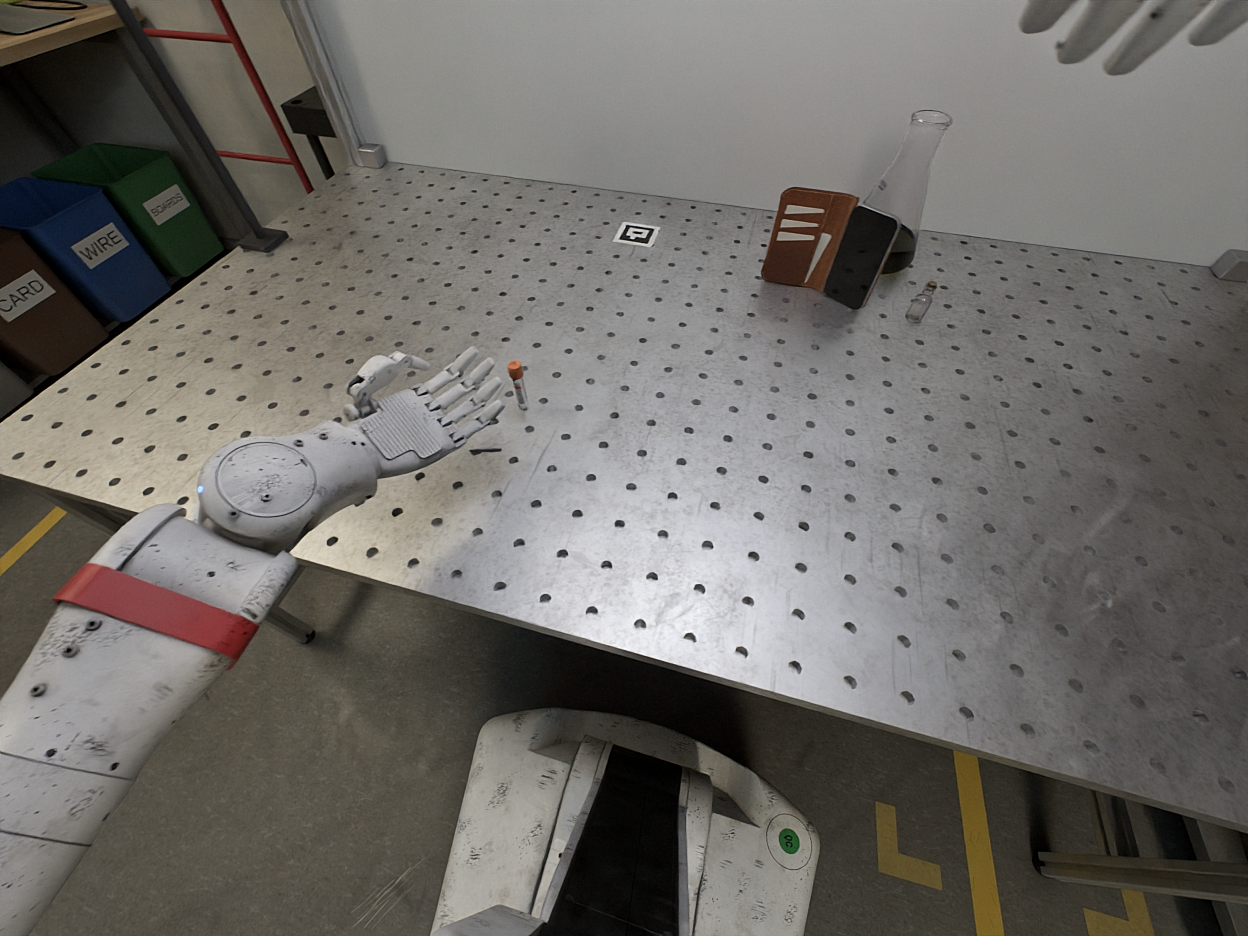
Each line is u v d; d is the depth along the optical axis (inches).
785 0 29.29
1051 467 23.96
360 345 29.43
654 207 39.12
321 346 29.39
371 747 44.07
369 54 37.67
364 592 52.64
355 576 21.12
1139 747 16.94
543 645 49.30
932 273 33.64
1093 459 24.24
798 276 32.10
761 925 26.09
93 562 11.55
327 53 37.86
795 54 31.07
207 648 12.11
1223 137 28.87
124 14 25.80
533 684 47.15
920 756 43.52
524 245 35.89
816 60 31.02
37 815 9.63
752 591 20.29
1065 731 17.23
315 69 38.17
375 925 37.13
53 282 60.86
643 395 26.91
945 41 28.84
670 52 32.67
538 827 28.60
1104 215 33.28
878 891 38.19
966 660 18.65
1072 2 5.66
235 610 12.89
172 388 27.34
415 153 42.87
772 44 30.99
